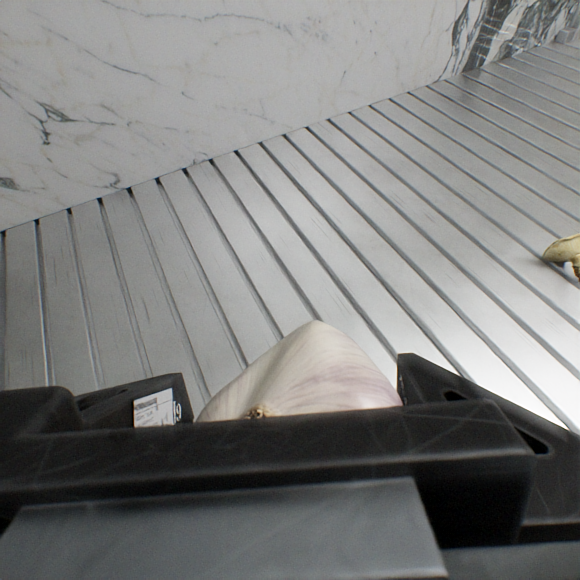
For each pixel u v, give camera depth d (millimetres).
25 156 540
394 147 685
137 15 485
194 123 626
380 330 438
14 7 427
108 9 467
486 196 574
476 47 811
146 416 71
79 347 451
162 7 492
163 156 642
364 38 665
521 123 697
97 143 574
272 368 87
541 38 891
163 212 602
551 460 58
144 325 465
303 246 533
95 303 493
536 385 385
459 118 723
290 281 509
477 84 805
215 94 608
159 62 536
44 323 483
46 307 509
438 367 84
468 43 791
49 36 459
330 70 678
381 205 577
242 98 636
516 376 392
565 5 851
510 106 739
